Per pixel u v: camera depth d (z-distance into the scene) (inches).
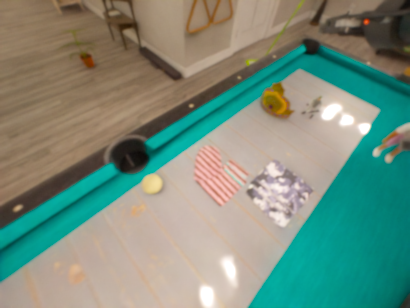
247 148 24.94
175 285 15.99
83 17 111.32
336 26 12.92
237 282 16.37
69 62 84.04
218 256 17.44
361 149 26.02
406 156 25.75
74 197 18.31
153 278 16.19
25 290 15.24
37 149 56.92
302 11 121.11
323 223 19.79
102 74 80.34
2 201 47.50
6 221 16.72
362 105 31.62
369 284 16.86
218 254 17.53
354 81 35.75
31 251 16.84
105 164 20.60
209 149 24.38
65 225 18.24
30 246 17.06
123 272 16.31
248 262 17.30
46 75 77.76
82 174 19.76
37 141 58.60
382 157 25.41
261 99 29.53
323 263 17.62
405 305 15.86
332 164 24.23
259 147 25.16
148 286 15.85
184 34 67.75
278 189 20.92
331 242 18.74
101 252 17.08
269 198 20.44
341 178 23.12
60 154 56.38
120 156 23.58
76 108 67.81
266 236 18.69
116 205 19.61
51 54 86.89
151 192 19.24
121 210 19.35
